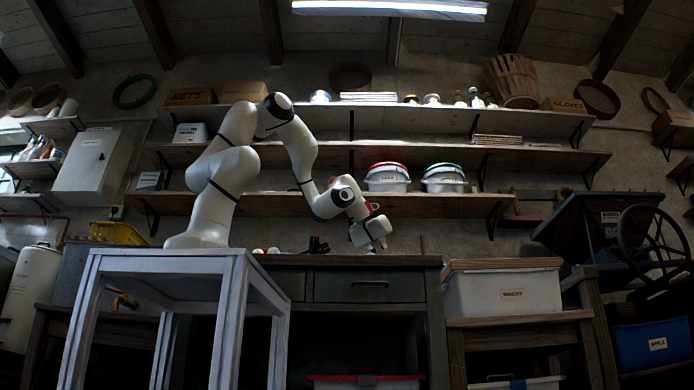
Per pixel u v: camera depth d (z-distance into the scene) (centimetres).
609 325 173.1
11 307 129.5
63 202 197.9
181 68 266.4
